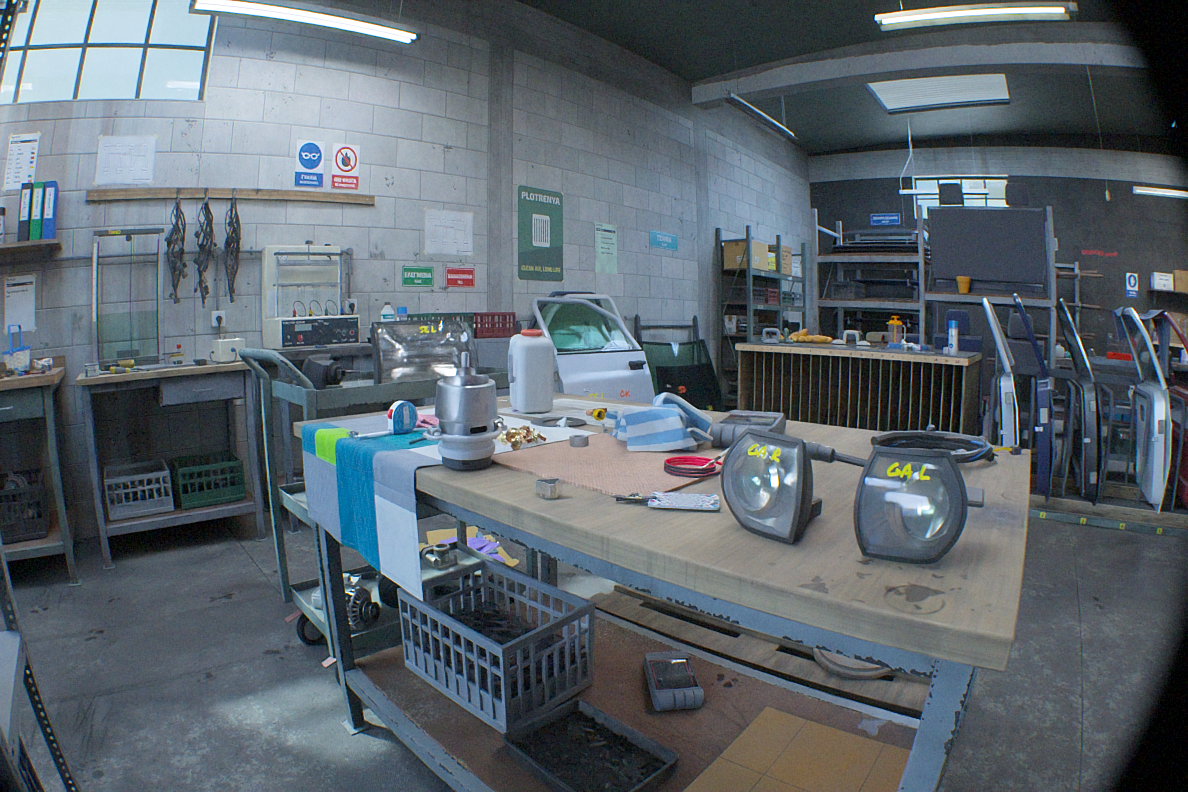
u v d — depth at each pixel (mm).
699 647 1661
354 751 1351
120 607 1885
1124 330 2729
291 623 2014
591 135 5132
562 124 4876
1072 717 1070
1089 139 5126
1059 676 1280
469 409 903
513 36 4413
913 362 3367
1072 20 2963
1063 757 940
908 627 406
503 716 1188
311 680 1661
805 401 4038
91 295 2495
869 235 8049
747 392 4319
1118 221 5002
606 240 5359
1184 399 2058
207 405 3073
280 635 1915
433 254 4118
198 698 1445
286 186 3300
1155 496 2120
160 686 1452
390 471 990
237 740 1300
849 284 5246
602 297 5130
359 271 3728
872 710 1159
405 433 1231
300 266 3299
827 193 8472
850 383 3690
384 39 3260
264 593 2236
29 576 1924
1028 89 4605
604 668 1483
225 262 3020
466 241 4303
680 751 1127
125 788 976
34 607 1678
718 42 5124
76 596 1876
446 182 4134
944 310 7291
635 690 1375
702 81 6098
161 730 1248
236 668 1654
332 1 3298
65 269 2358
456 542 2377
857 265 5519
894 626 416
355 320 3296
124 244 2609
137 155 2582
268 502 3328
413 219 3976
